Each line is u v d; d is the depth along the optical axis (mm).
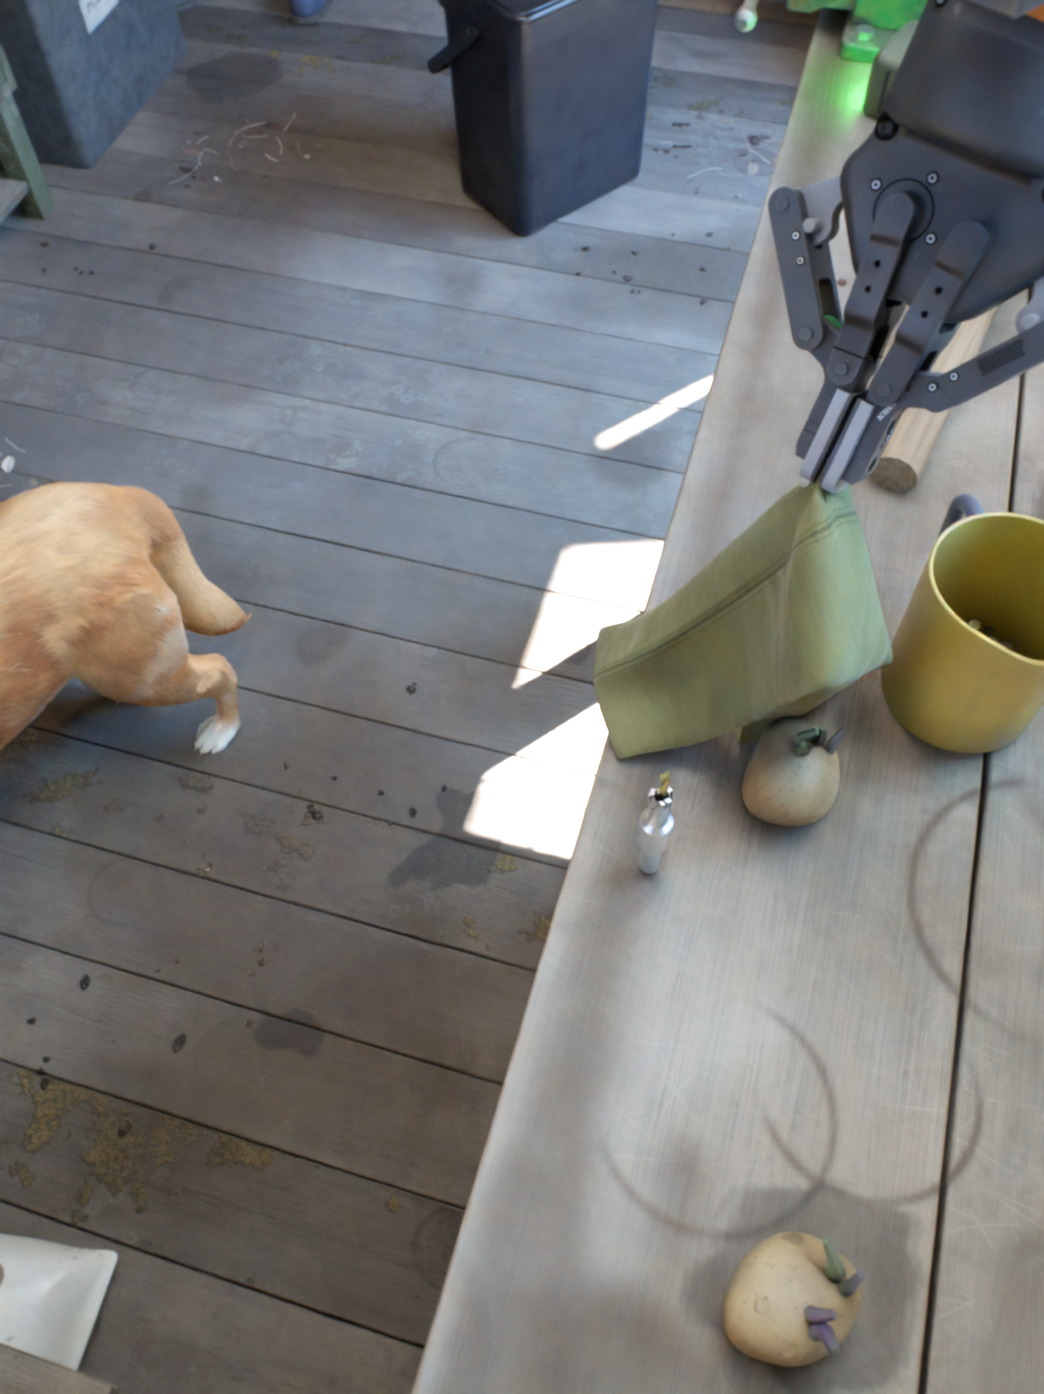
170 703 1481
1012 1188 516
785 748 588
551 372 2015
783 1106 538
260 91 2498
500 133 2058
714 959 576
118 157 2383
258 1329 1246
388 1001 1434
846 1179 520
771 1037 555
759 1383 479
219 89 2506
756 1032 556
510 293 2128
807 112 956
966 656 568
